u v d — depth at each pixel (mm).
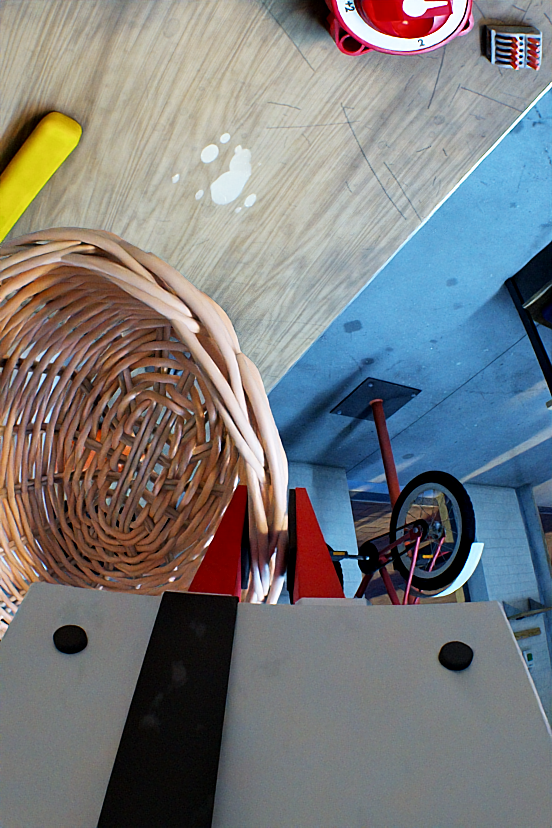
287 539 152
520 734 66
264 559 147
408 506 1854
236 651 86
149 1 235
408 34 219
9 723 66
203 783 58
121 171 346
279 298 482
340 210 398
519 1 233
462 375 2334
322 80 297
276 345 542
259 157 350
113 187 357
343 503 2951
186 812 53
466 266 1730
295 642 89
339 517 2893
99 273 127
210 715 71
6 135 299
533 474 3553
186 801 55
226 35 263
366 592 6485
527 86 293
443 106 315
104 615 92
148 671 78
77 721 69
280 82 297
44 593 96
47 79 270
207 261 434
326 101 312
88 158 331
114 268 123
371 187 379
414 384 2365
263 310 495
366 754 66
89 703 73
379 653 86
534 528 3563
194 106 308
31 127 299
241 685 79
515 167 1355
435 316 1960
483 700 74
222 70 286
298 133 334
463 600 3229
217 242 417
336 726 71
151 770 60
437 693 77
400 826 54
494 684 77
